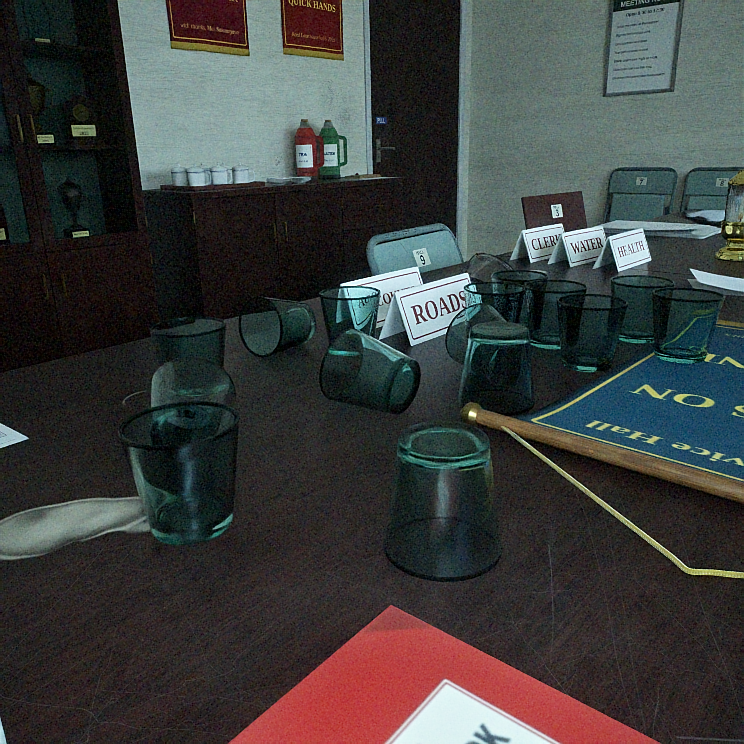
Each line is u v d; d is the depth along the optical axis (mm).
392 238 1801
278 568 442
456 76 4954
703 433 627
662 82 4168
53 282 2689
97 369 862
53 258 2670
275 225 3328
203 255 3094
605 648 365
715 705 326
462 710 302
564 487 537
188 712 329
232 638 379
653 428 639
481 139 5149
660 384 757
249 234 3265
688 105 4108
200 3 3314
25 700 339
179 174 3198
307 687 317
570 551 452
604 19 4315
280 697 337
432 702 307
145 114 3235
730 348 882
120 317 2935
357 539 472
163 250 3265
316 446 622
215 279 3171
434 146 4928
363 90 4278
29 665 362
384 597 410
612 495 523
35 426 684
